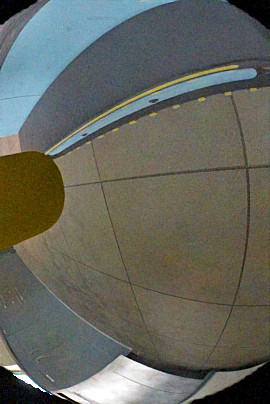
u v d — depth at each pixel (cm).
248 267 22.8
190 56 8.6
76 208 49.0
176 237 30.8
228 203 23.0
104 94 14.4
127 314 55.1
